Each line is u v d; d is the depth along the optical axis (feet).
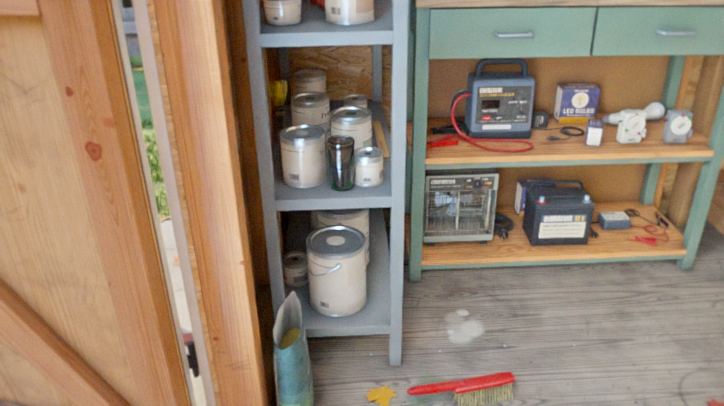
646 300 6.181
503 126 6.227
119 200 3.248
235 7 5.001
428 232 6.825
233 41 5.131
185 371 4.022
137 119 3.216
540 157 5.932
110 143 3.088
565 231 6.562
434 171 6.384
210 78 3.183
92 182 3.231
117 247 3.409
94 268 3.699
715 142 5.954
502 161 5.933
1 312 3.910
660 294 6.267
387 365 5.405
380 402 5.007
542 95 6.868
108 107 2.990
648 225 6.993
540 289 6.385
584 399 5.000
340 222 5.630
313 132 4.737
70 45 2.874
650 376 5.217
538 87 6.821
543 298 6.245
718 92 6.664
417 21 5.257
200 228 3.601
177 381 3.920
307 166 4.672
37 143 3.347
